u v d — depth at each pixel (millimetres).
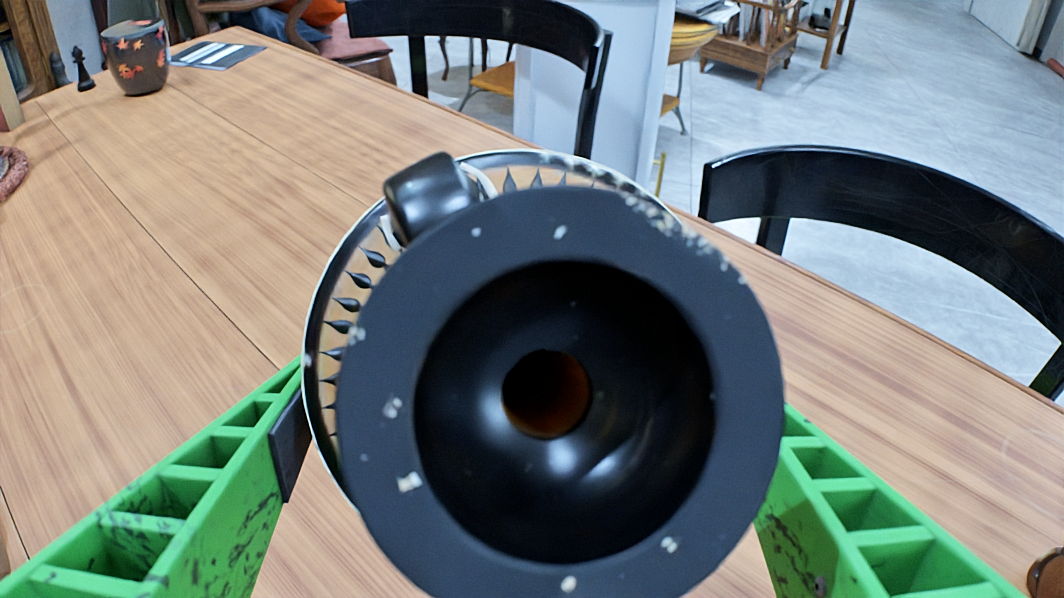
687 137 2358
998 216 596
